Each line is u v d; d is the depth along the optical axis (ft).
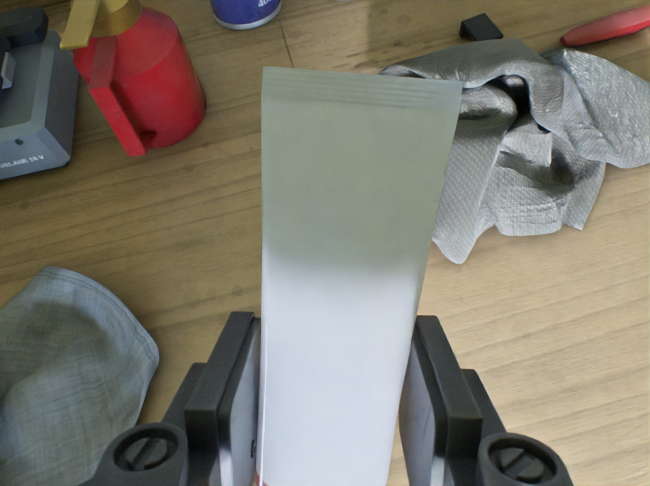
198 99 1.243
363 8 1.453
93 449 0.860
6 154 1.160
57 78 1.258
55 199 1.209
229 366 0.294
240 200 1.146
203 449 0.261
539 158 1.035
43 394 0.878
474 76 1.009
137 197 1.184
